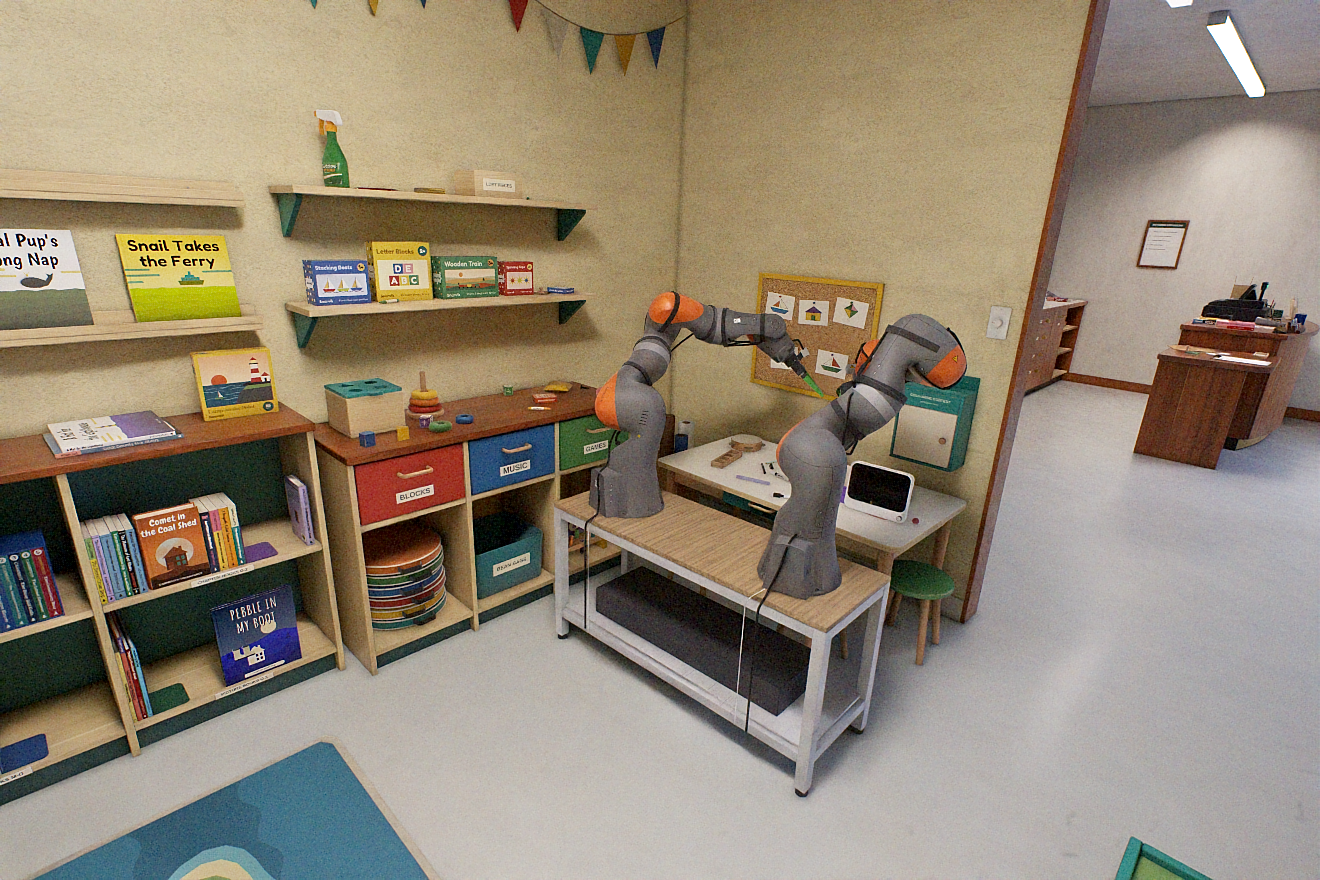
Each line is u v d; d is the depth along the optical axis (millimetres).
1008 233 2332
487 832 1724
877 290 2693
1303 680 2465
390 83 2252
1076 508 3971
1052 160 2196
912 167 2514
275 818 1734
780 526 1847
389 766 1917
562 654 2444
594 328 3158
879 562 2283
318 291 2129
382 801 1796
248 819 1728
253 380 2048
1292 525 3851
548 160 2756
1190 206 6535
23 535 1702
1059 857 1718
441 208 2486
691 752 2012
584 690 2260
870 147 2611
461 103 2440
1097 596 2993
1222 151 6292
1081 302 7104
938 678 2394
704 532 2181
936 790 1910
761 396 3235
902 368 1738
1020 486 4289
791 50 2759
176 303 1946
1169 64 5195
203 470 2127
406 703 2167
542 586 2753
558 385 2899
